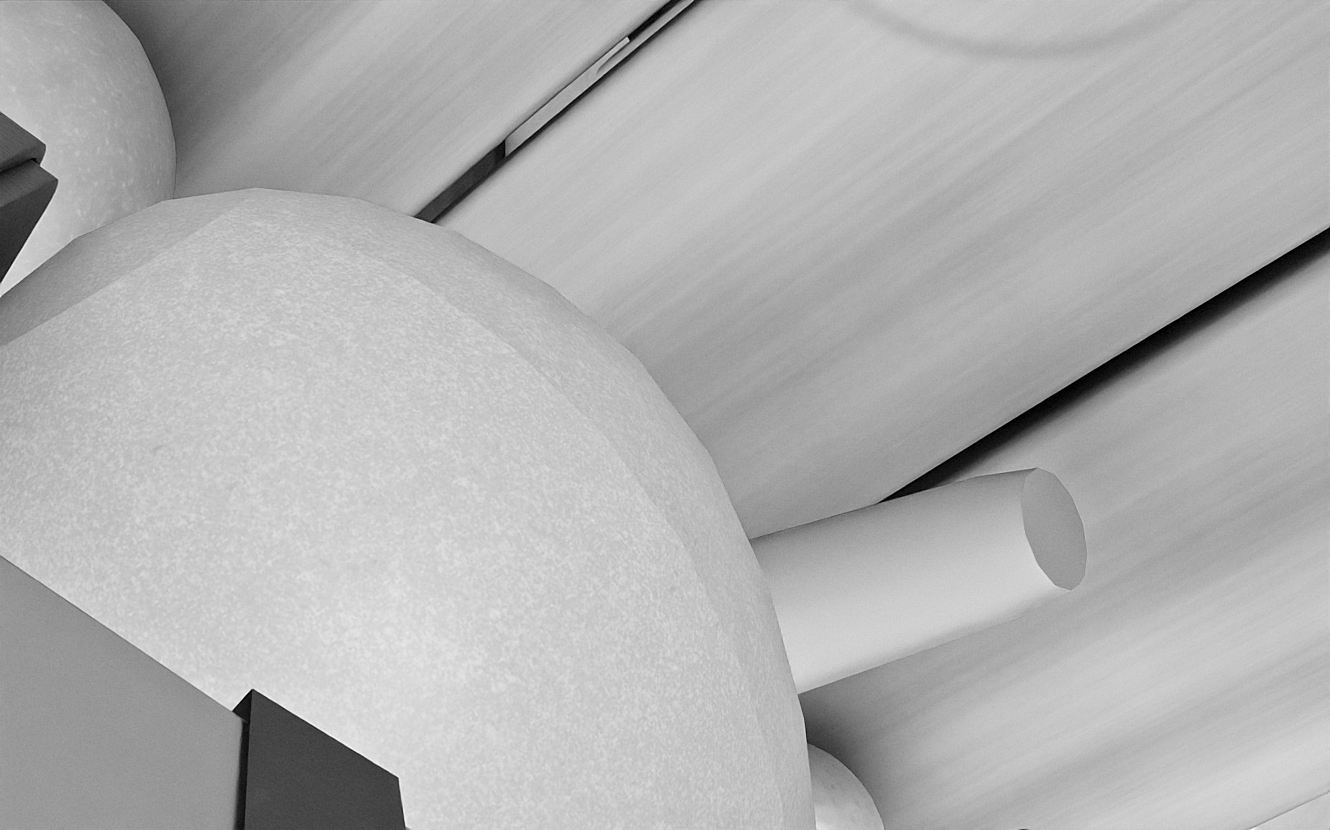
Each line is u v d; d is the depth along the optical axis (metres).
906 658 0.416
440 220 0.386
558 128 0.370
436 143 0.375
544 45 0.361
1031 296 0.370
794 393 0.389
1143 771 0.420
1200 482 0.383
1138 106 0.348
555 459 0.138
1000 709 0.419
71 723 0.076
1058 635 0.407
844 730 0.429
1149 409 0.377
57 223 0.334
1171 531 0.390
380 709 0.129
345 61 0.369
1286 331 0.364
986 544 0.340
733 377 0.390
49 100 0.330
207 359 0.130
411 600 0.130
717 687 0.146
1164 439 0.380
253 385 0.130
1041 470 0.348
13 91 0.325
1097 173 0.355
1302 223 0.353
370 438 0.131
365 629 0.128
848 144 0.361
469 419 0.136
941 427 0.387
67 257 0.138
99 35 0.344
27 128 0.326
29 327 0.133
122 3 0.371
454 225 0.384
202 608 0.126
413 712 0.130
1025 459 0.387
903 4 0.345
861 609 0.349
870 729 0.428
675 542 0.145
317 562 0.128
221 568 0.126
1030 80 0.349
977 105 0.353
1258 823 0.423
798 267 0.375
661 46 0.357
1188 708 0.410
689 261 0.379
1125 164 0.354
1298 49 0.337
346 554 0.129
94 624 0.086
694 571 0.146
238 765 0.084
